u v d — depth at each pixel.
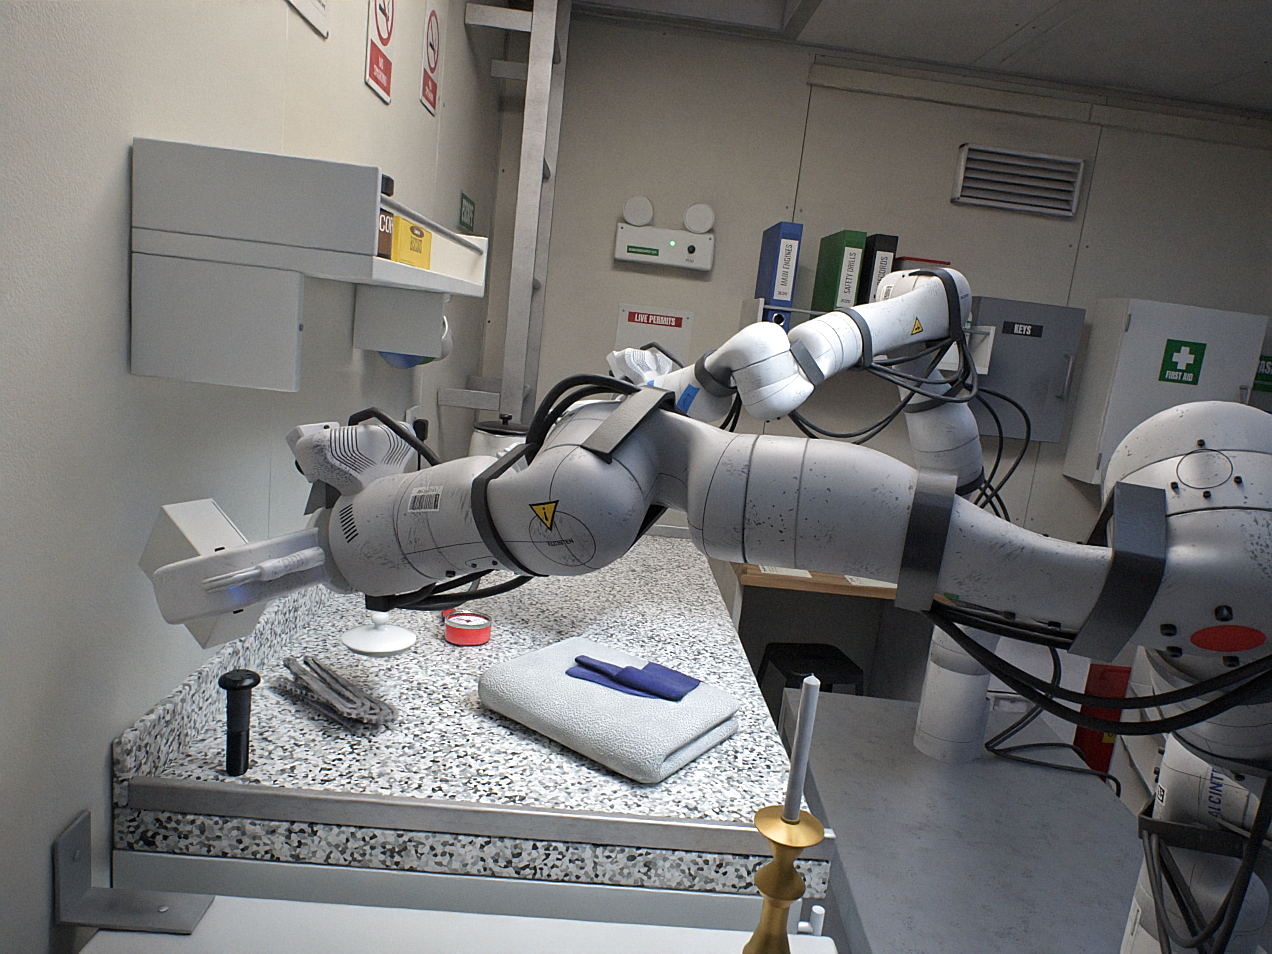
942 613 0.444
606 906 0.755
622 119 2.495
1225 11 1.931
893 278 1.131
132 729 0.723
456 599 0.565
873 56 2.494
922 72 2.514
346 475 0.531
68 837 0.647
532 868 0.744
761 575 2.169
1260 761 0.540
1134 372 2.529
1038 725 1.467
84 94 0.584
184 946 0.644
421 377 1.789
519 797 0.802
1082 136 2.572
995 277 2.637
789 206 2.565
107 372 0.647
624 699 0.916
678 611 1.377
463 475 0.496
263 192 0.654
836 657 2.529
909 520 0.408
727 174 2.539
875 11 2.178
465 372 2.360
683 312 2.598
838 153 2.545
